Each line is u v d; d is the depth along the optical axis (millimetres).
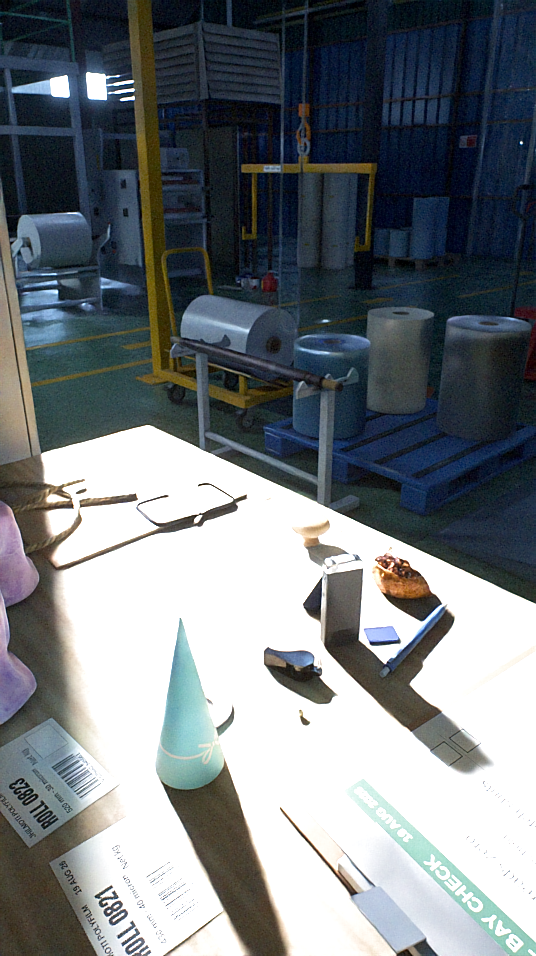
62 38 14341
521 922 424
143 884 451
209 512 928
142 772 535
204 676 636
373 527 2765
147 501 955
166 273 4068
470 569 2474
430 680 631
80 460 1107
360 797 508
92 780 527
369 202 3081
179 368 4200
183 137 10182
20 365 1140
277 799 512
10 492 998
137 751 554
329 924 427
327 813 496
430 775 527
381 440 3265
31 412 1179
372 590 765
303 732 573
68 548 842
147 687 623
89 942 418
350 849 459
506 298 7613
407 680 631
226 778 530
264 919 430
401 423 3482
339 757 548
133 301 7474
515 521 2744
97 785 523
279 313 3562
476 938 406
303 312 6890
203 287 8346
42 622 712
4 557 724
